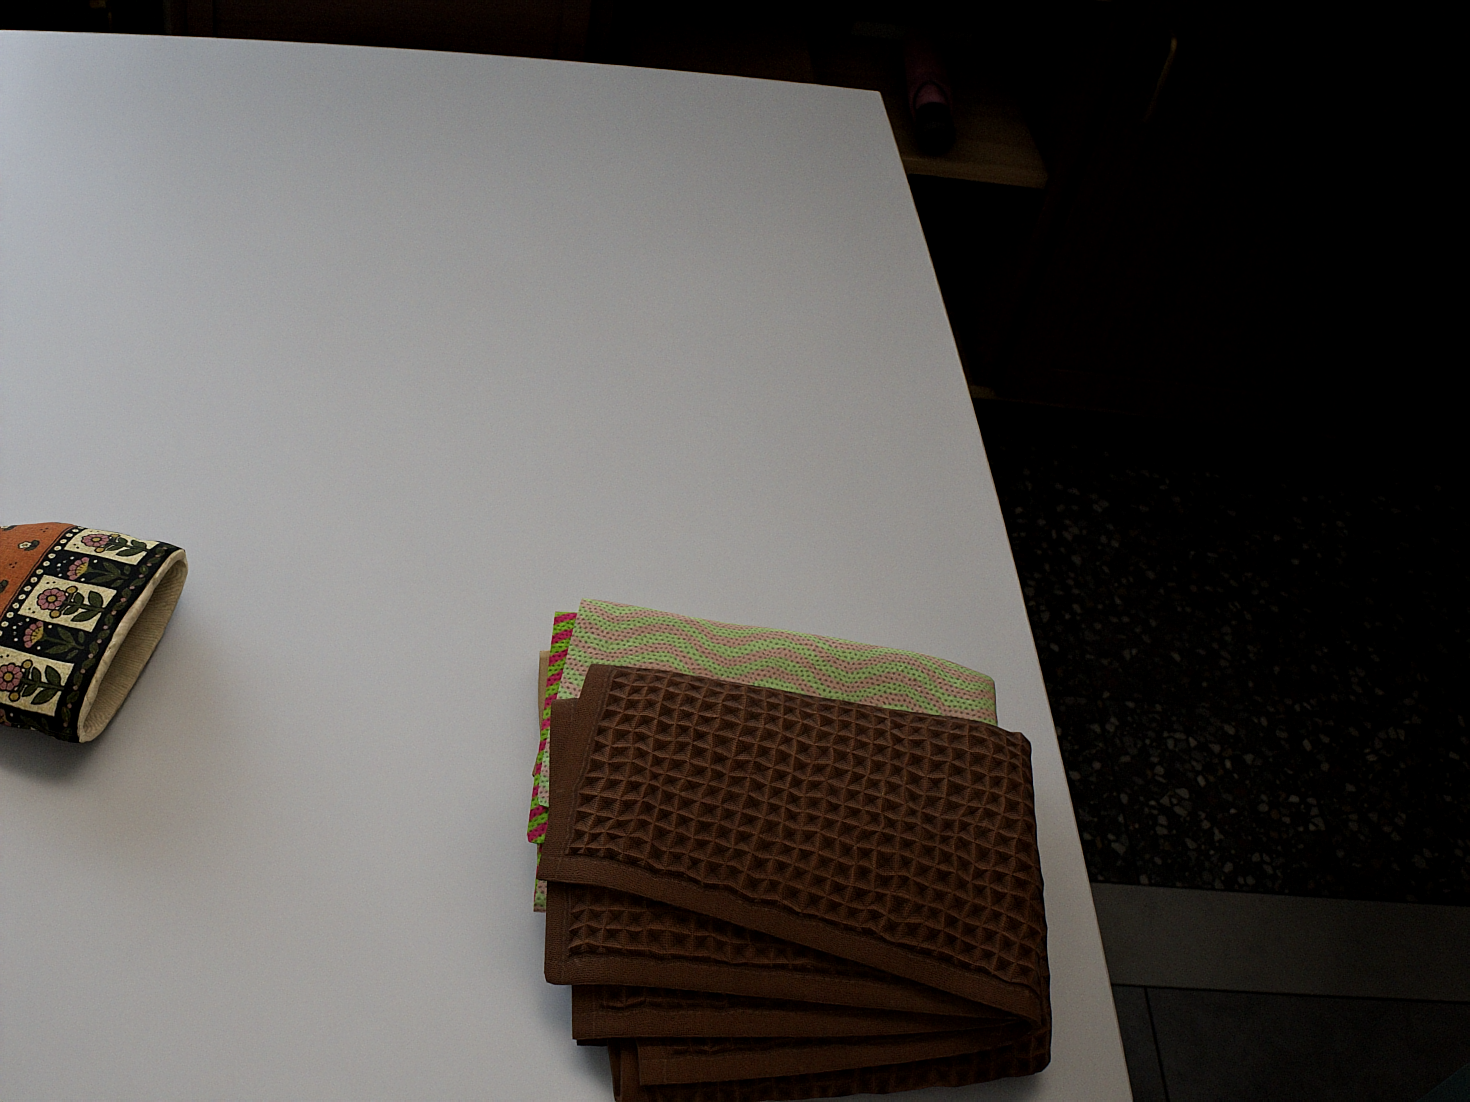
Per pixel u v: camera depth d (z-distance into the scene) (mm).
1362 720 1601
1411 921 1418
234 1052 474
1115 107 1491
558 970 476
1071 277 1659
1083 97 1511
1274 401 1743
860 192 809
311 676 578
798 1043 457
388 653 586
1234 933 1418
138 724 562
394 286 744
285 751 555
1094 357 1744
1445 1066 1307
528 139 839
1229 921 1427
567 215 788
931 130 1590
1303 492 1857
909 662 539
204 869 520
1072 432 1905
